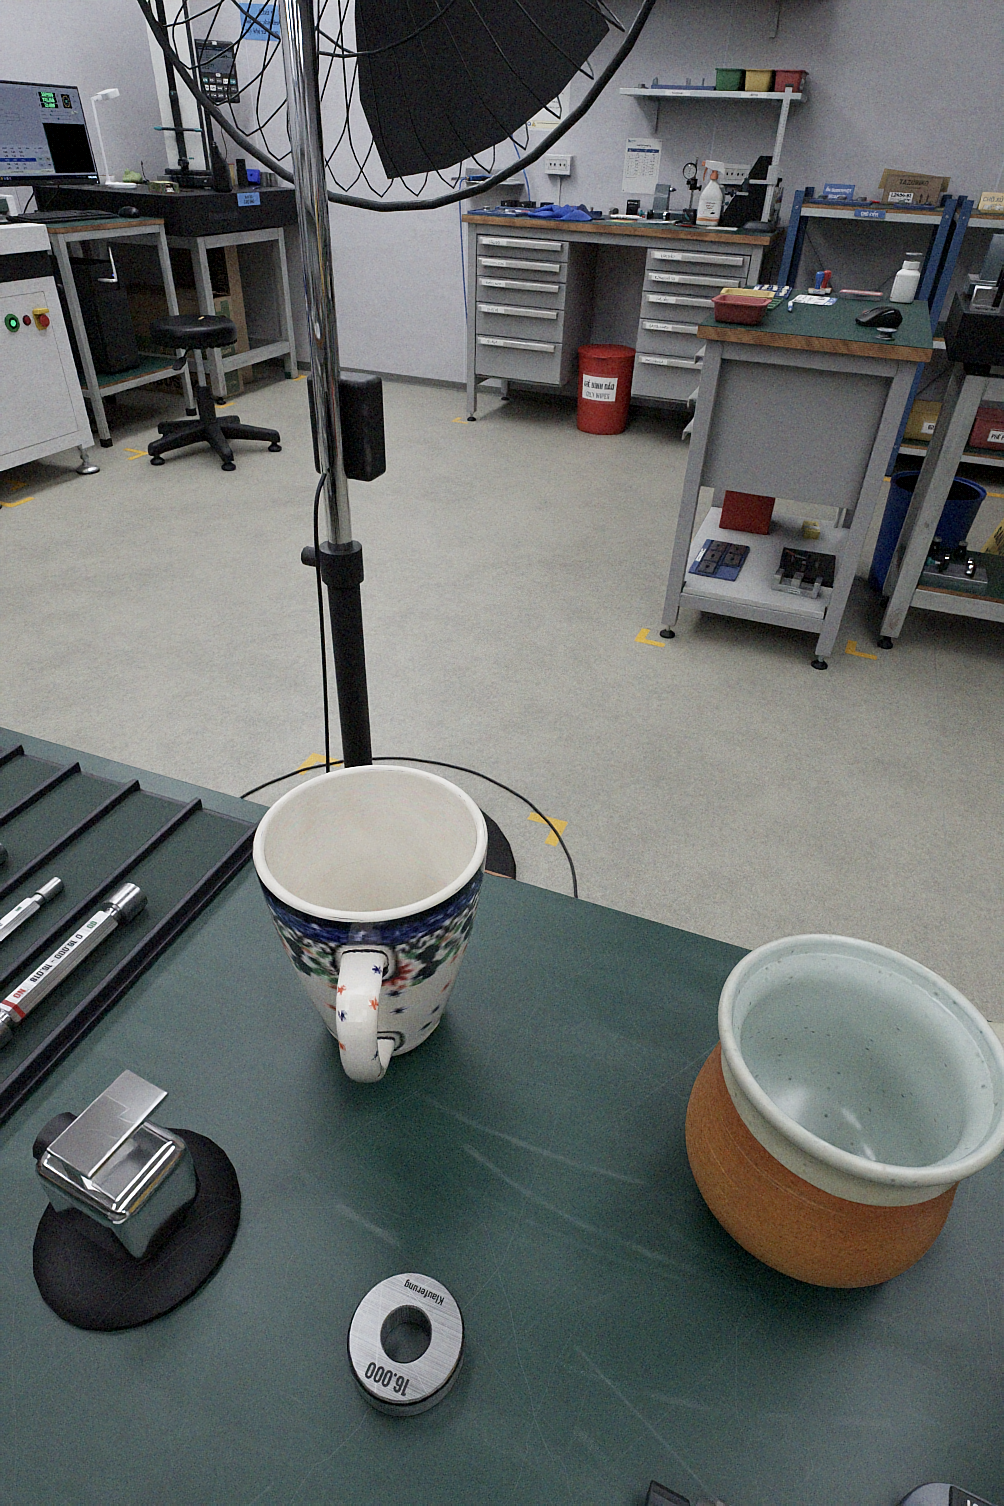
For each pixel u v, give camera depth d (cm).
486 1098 36.2
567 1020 39.6
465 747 194.6
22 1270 30.2
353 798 36.8
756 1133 27.2
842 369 189.4
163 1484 25.6
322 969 31.8
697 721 206.8
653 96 351.5
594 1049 38.4
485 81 98.5
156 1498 25.3
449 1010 39.8
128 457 352.2
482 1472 26.1
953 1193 27.4
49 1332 28.7
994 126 329.6
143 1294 29.1
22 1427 26.6
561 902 45.7
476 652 230.4
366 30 97.9
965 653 240.0
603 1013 40.0
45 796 50.3
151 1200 28.0
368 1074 29.8
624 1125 35.5
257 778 182.6
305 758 189.0
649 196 382.9
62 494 315.1
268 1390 27.6
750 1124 27.3
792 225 332.1
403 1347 28.7
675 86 344.1
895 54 328.6
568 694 214.7
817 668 229.5
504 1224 32.1
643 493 339.1
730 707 212.5
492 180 103.7
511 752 193.6
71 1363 28.0
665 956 42.9
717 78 334.7
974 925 155.3
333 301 102.5
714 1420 27.4
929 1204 26.3
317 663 222.6
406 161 104.1
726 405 206.0
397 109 101.6
